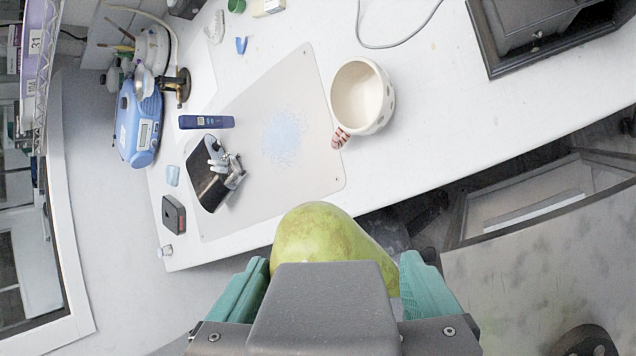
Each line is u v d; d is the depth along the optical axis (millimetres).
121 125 773
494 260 478
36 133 500
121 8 635
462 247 513
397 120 443
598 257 359
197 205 754
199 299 1036
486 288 489
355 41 468
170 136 814
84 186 749
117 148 881
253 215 633
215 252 732
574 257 388
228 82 646
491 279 483
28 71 375
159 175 877
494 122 363
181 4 652
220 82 662
